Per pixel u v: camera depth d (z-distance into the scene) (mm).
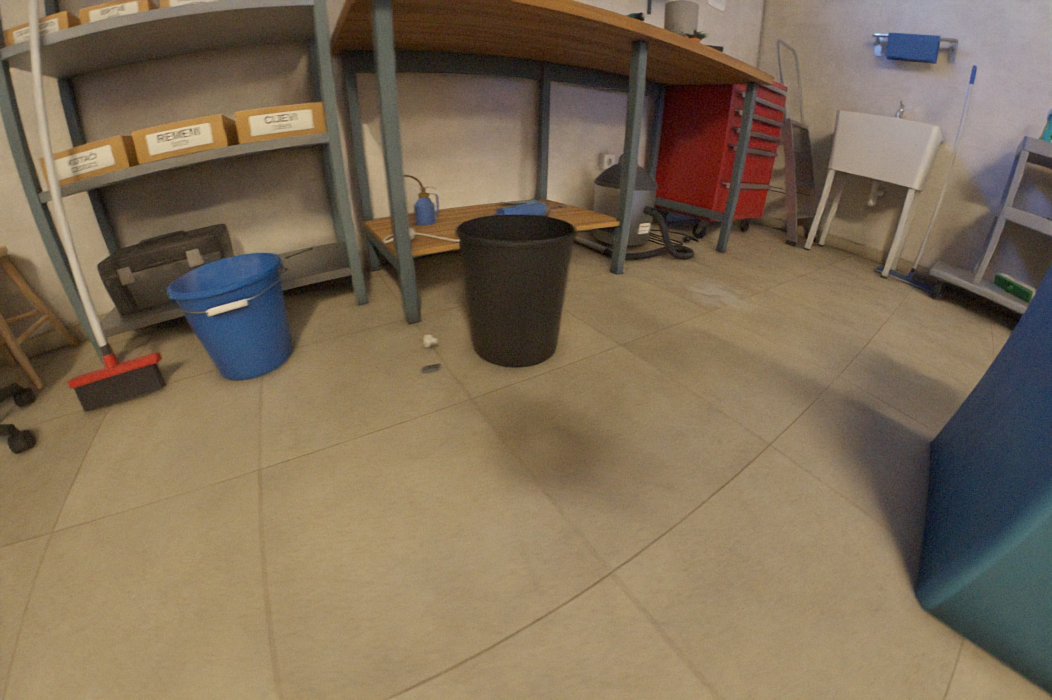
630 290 1313
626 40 1013
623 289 1320
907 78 1369
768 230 2383
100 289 1020
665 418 731
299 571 452
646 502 560
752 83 1347
